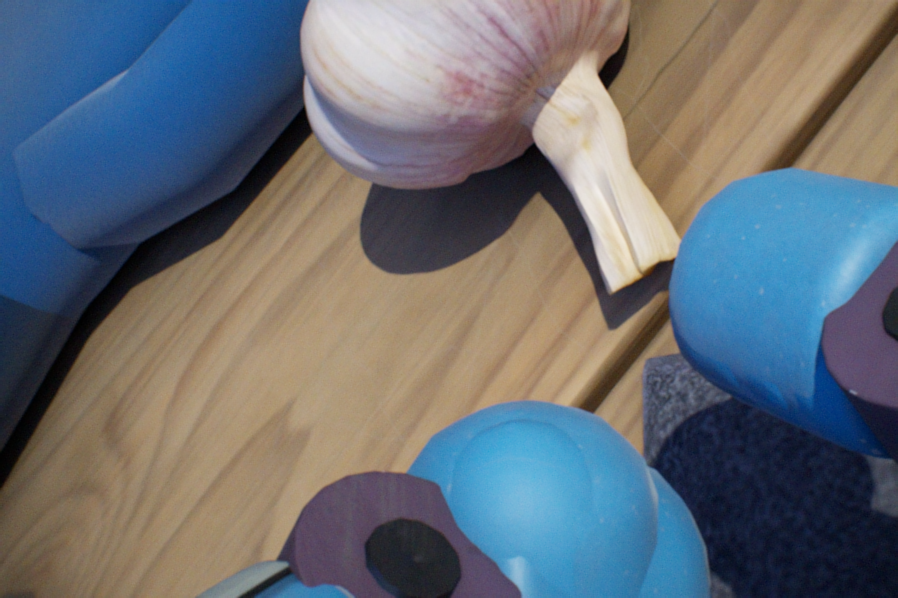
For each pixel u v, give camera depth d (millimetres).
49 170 227
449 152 167
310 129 236
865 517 132
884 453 82
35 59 243
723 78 175
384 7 150
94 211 229
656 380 158
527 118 172
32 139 230
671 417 154
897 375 72
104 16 231
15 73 247
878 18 163
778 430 143
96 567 226
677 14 185
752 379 88
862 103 158
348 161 171
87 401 250
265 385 215
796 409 85
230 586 70
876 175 153
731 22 178
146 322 247
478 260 192
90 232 233
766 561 138
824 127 161
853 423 80
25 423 262
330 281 214
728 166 168
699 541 89
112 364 249
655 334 172
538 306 180
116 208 228
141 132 214
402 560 74
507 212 192
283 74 216
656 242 159
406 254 204
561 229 183
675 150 175
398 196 211
